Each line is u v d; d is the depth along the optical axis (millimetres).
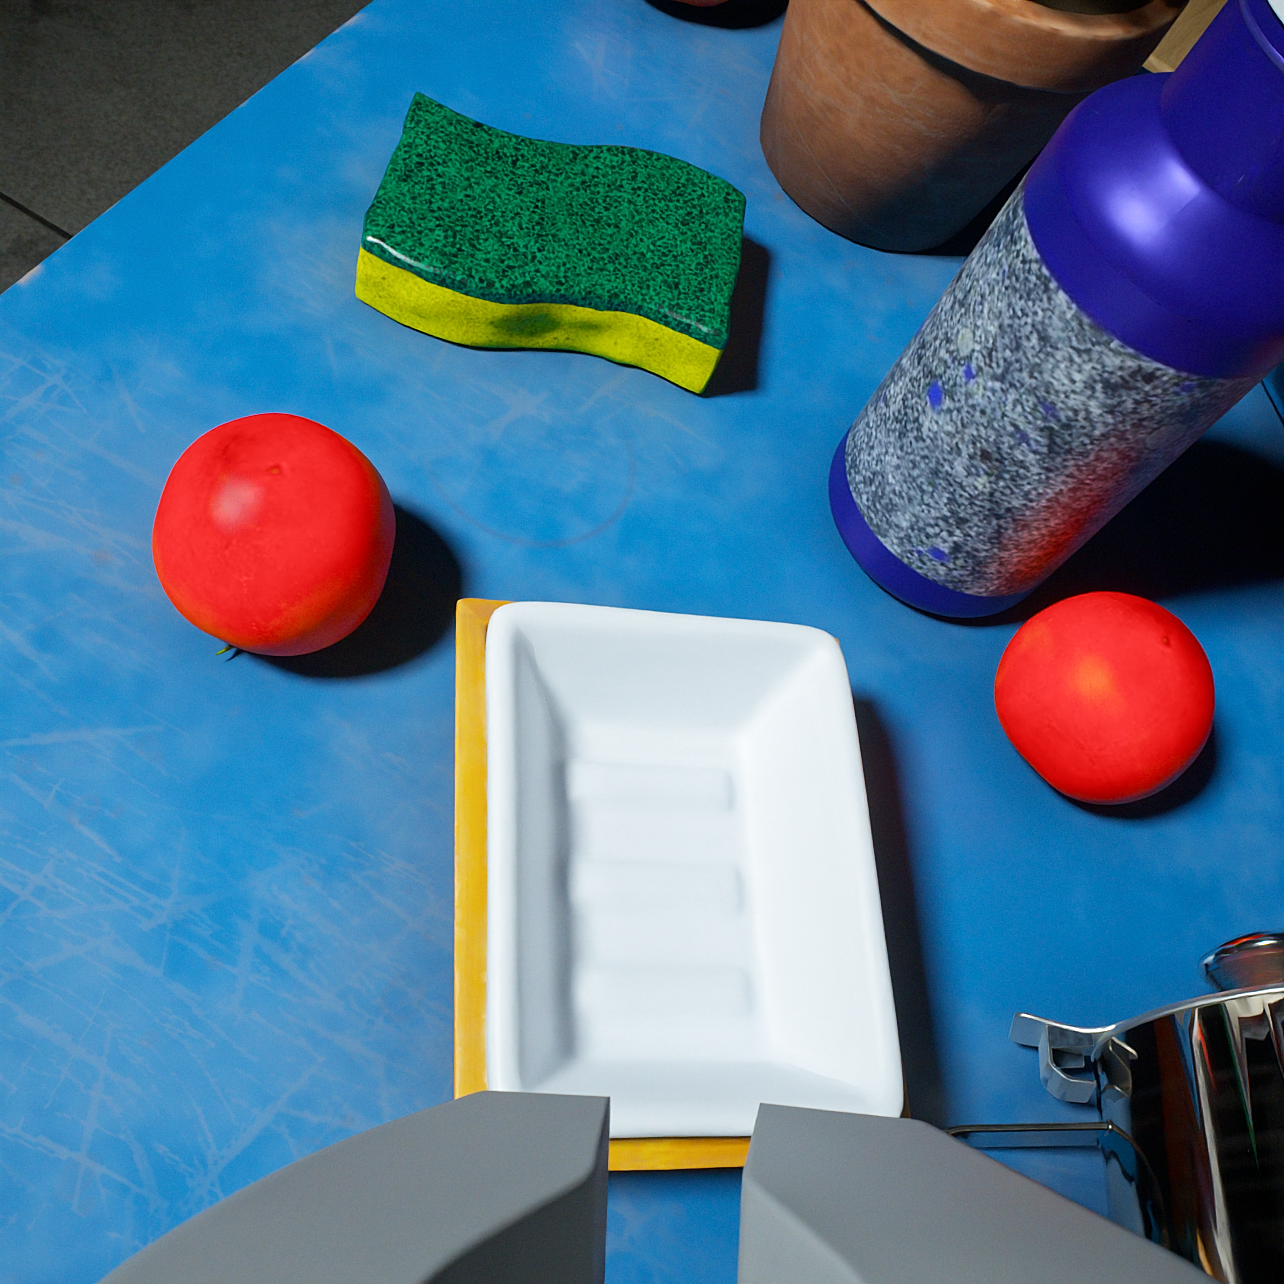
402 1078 287
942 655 380
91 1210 260
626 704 310
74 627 313
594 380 391
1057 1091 307
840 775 295
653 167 401
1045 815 364
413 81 428
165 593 323
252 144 397
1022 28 355
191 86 1402
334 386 365
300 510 287
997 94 380
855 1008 275
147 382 349
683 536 374
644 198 394
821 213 444
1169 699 331
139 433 342
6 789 292
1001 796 363
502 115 432
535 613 292
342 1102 281
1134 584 413
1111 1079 292
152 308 360
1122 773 337
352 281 384
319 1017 288
